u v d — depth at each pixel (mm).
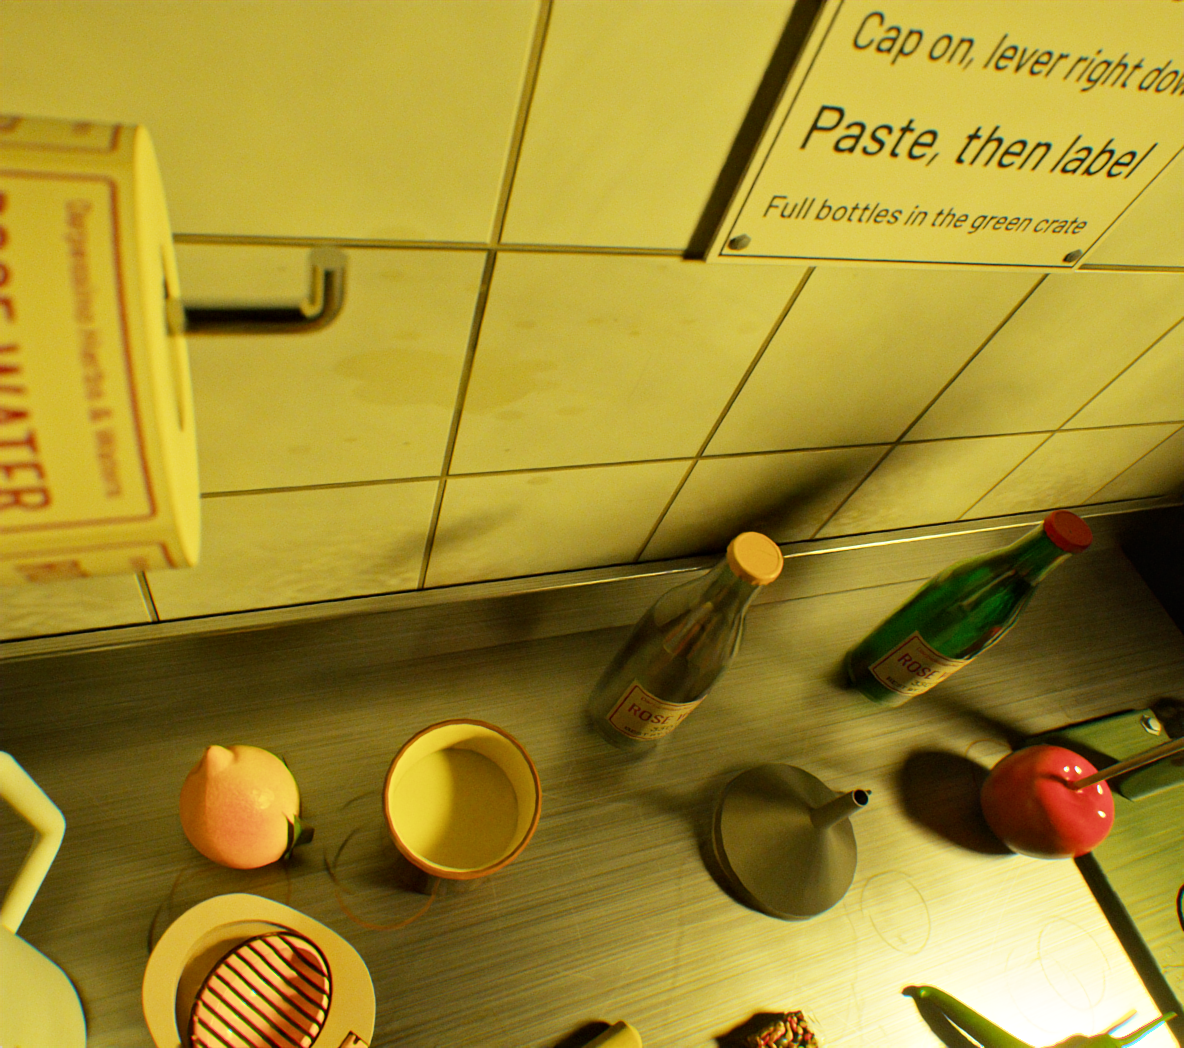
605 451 455
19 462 162
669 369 409
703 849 549
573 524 513
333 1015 431
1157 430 655
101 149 173
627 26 256
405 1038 447
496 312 344
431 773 490
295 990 446
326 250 203
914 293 414
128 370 163
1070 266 422
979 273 415
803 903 527
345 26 233
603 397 413
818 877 526
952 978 544
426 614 519
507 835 482
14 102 226
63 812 464
